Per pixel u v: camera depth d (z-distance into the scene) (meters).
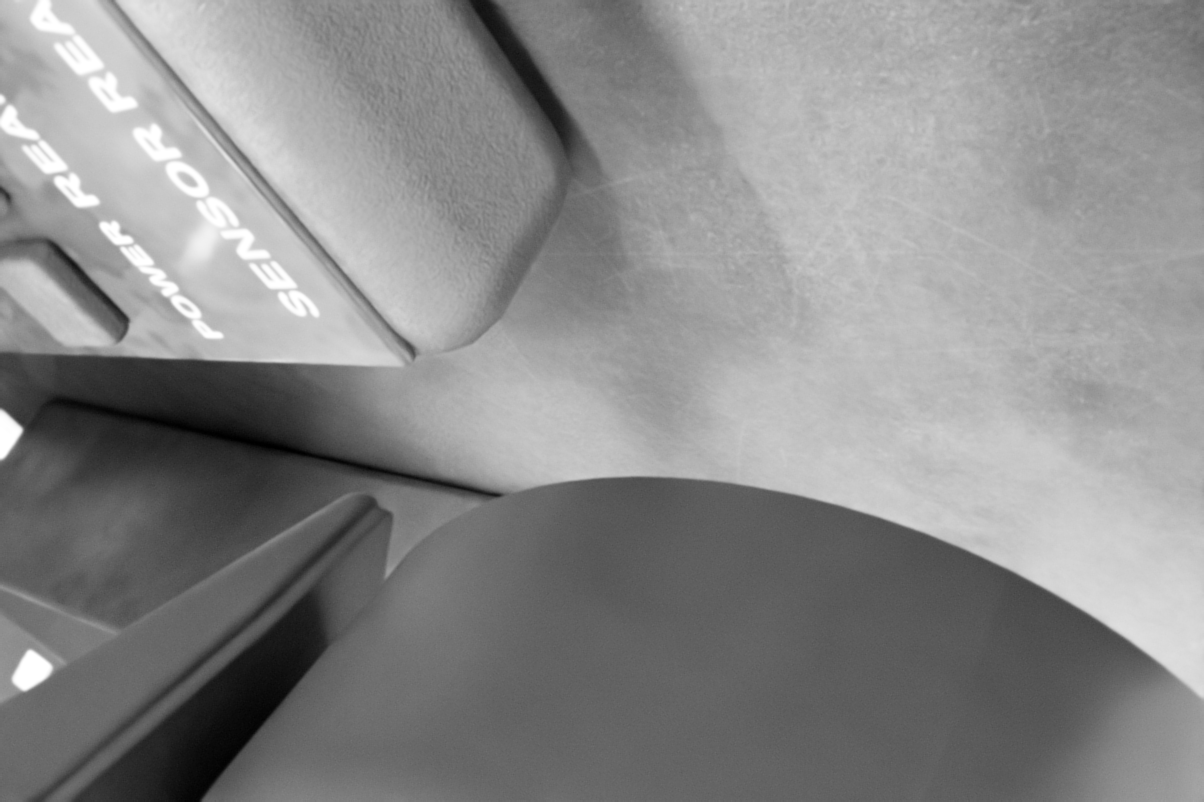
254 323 0.135
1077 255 0.122
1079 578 0.168
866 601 0.054
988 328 0.136
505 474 0.218
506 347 0.183
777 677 0.051
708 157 0.134
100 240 0.135
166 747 0.064
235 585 0.072
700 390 0.171
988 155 0.117
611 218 0.149
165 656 0.066
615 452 0.195
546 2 0.125
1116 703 0.052
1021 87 0.109
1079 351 0.132
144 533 0.249
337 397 0.222
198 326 0.142
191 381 0.246
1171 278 0.118
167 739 0.064
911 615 0.053
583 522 0.061
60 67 0.110
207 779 0.070
